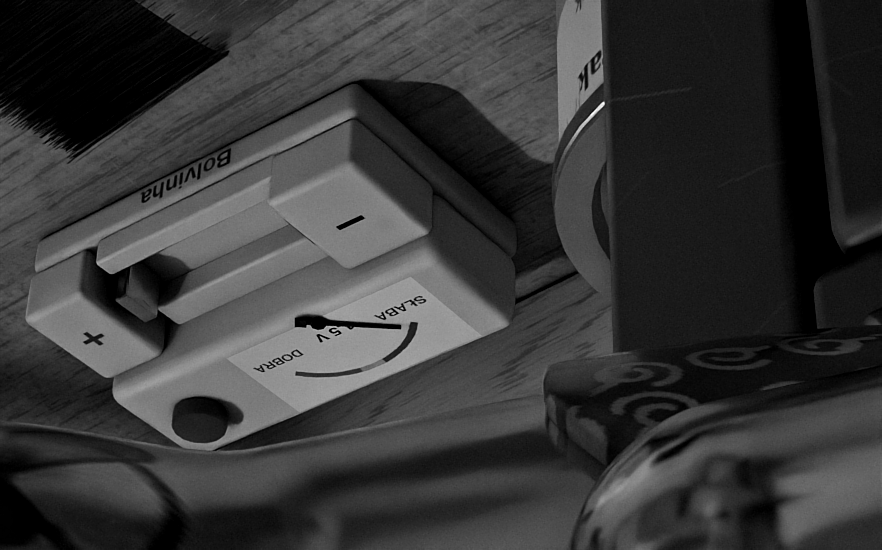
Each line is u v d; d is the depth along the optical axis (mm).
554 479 106
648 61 238
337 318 600
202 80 581
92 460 103
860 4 220
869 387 93
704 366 114
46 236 631
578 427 109
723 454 90
